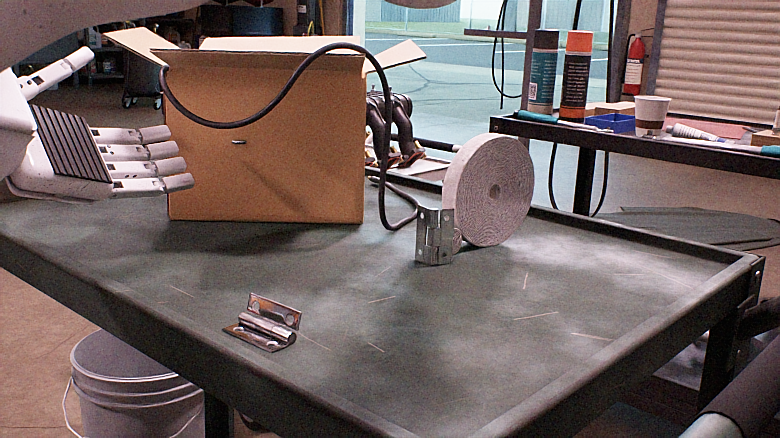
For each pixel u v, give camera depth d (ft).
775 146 5.074
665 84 19.384
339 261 2.306
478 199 2.419
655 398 5.890
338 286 2.103
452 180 2.363
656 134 5.867
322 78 2.539
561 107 6.372
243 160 2.603
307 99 2.556
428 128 22.700
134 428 4.913
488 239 2.495
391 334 1.810
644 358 1.794
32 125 1.800
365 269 2.245
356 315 1.912
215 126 2.347
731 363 2.312
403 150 7.240
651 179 16.874
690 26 18.711
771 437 5.342
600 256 2.450
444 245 2.300
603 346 1.790
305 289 2.071
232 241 2.456
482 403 1.510
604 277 2.257
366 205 2.958
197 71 2.512
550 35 6.309
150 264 2.217
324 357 1.680
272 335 1.751
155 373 5.808
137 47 2.556
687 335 2.003
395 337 1.795
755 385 1.326
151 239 2.444
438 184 3.180
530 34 7.981
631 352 1.695
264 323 1.774
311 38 3.203
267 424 1.557
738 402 1.264
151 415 4.905
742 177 17.463
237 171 2.613
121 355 5.653
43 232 2.473
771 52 17.593
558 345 1.786
